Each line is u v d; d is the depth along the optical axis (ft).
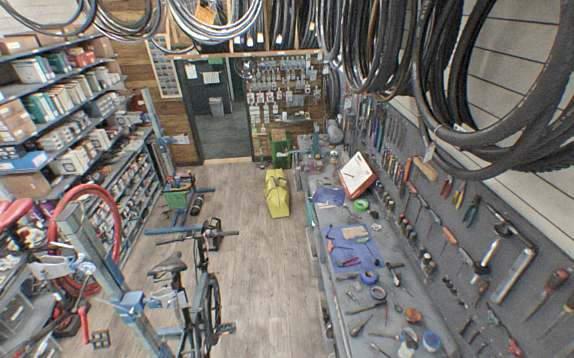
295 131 15.339
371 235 7.112
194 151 15.479
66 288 4.698
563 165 2.579
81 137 8.992
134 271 9.888
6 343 6.385
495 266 3.826
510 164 2.513
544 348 3.185
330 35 8.488
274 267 9.871
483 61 3.864
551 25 2.916
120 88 12.799
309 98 14.340
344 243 6.902
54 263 4.283
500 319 3.803
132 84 13.164
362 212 7.862
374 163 8.090
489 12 3.407
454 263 4.722
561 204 2.941
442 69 3.875
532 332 3.325
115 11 11.478
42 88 7.742
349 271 6.214
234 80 24.471
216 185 14.244
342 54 5.862
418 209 5.795
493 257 3.850
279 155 14.716
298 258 10.178
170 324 8.250
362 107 8.839
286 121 13.813
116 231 6.481
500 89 3.610
